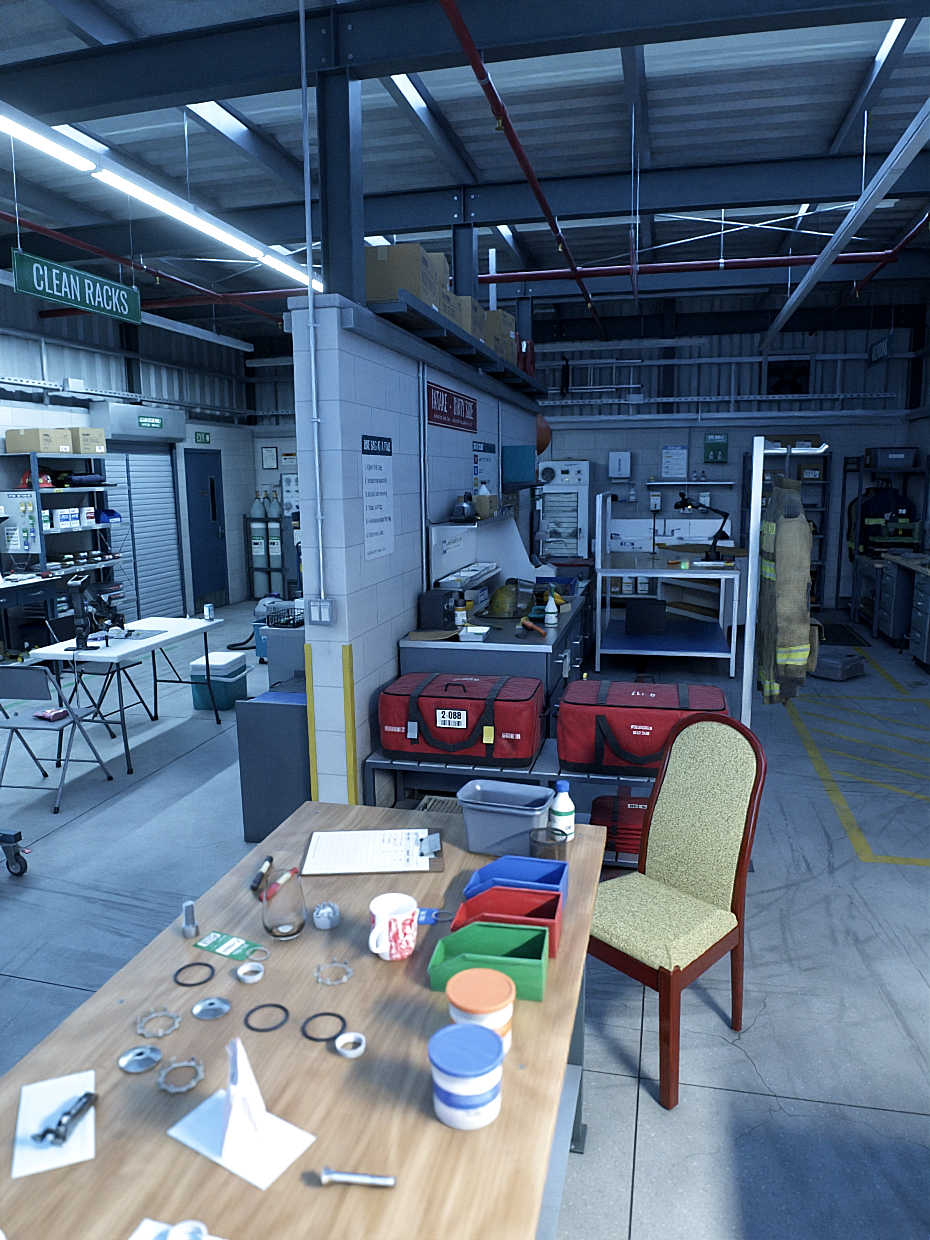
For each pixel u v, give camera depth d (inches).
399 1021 52.25
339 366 134.59
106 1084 46.61
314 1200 38.89
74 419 328.65
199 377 426.49
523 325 325.45
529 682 152.60
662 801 106.09
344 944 61.11
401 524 168.85
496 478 260.78
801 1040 99.37
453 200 227.09
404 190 227.39
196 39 143.79
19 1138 42.38
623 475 424.72
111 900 135.39
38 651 191.10
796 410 409.42
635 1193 78.14
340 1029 51.51
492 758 143.17
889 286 382.84
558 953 59.60
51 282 191.53
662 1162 81.76
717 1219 74.97
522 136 212.55
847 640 335.63
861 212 175.35
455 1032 45.59
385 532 159.06
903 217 275.95
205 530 428.80
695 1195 77.70
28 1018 104.95
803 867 143.83
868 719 229.15
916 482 379.27
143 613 372.79
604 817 144.89
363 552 148.13
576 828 80.84
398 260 161.43
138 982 56.43
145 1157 41.41
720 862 98.68
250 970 57.87
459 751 144.41
